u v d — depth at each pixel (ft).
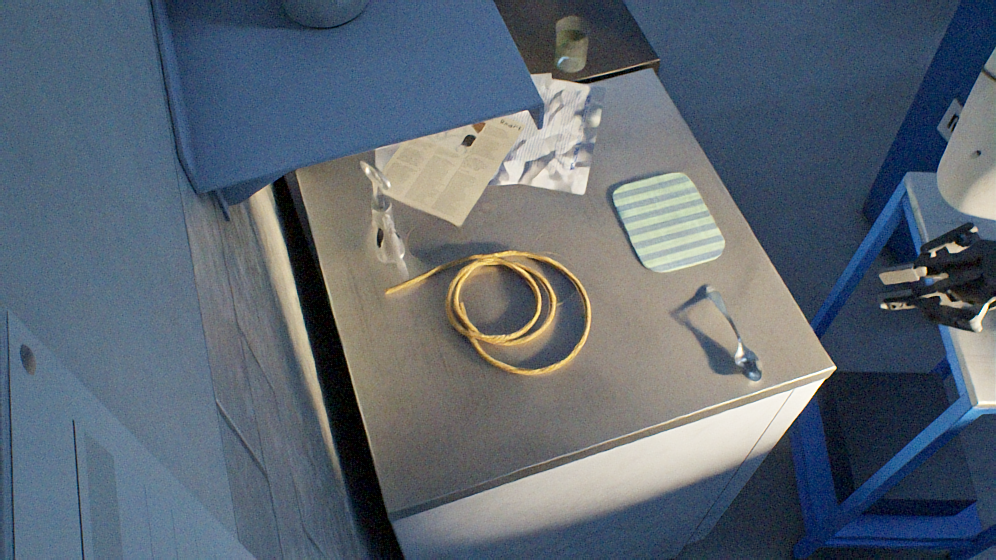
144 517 0.736
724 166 7.819
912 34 8.751
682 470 3.988
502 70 1.789
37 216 0.717
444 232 3.816
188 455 0.996
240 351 1.621
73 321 0.732
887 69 8.481
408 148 4.076
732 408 3.442
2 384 0.539
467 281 3.675
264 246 2.775
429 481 3.197
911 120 6.486
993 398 3.610
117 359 0.826
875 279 7.149
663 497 4.304
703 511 4.900
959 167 3.429
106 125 1.059
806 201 7.596
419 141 4.099
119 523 0.671
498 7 4.624
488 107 1.732
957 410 3.760
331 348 5.503
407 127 1.704
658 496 4.252
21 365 0.571
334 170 4.013
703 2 9.034
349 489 3.470
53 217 0.757
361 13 1.887
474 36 1.845
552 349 3.495
